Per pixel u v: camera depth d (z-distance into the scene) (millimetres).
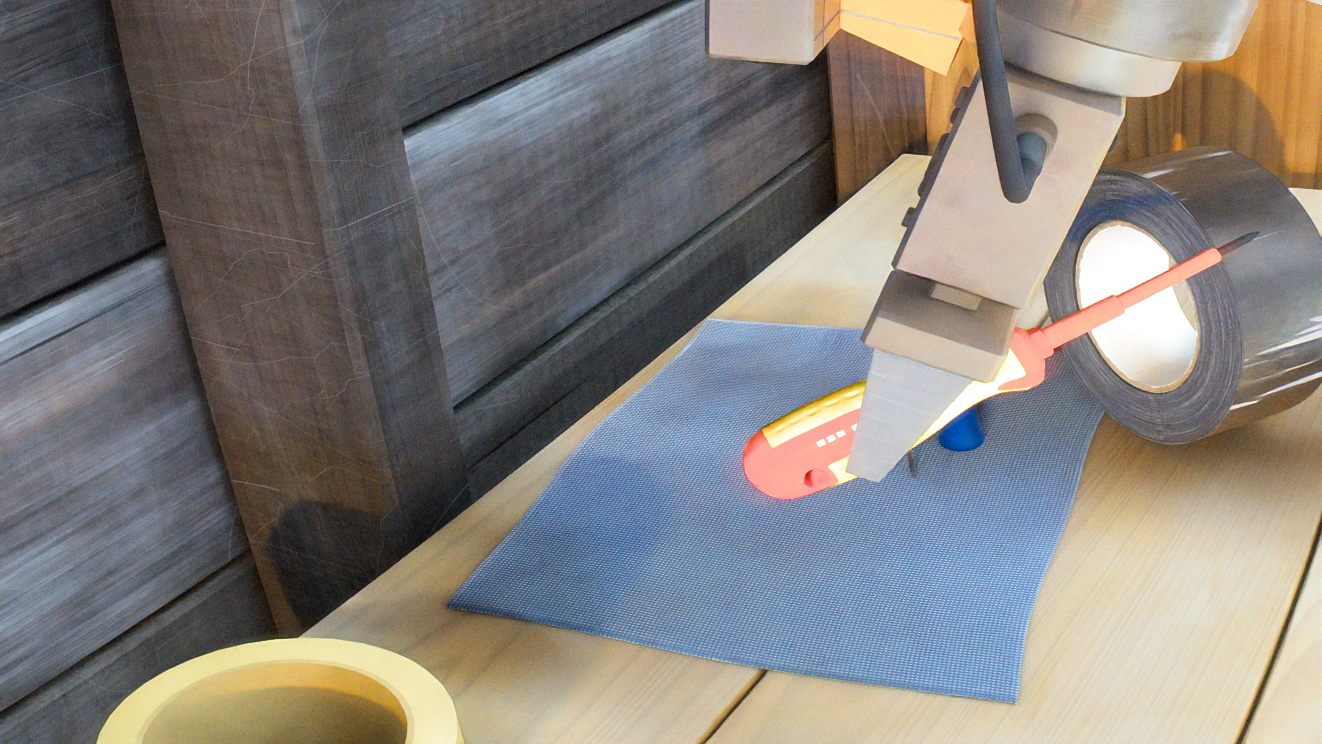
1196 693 440
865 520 566
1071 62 353
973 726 439
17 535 541
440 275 762
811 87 1123
